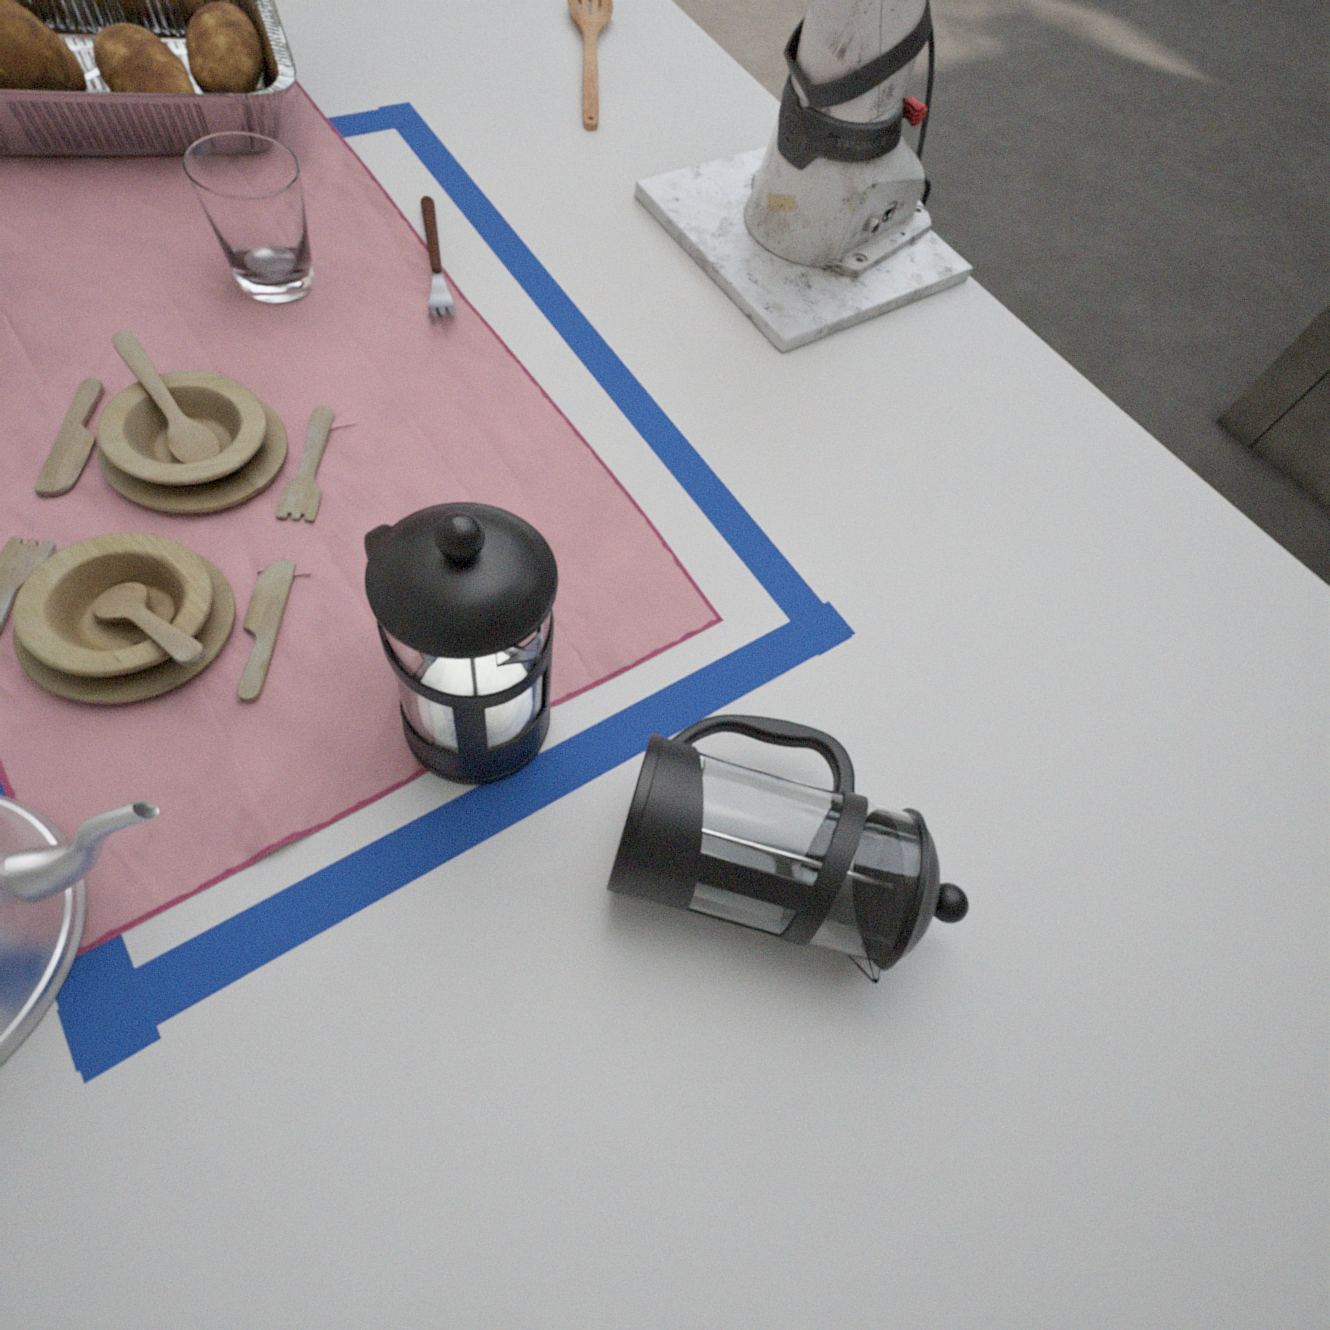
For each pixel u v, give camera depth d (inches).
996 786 26.70
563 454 30.74
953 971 23.60
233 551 26.65
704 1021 21.95
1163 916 25.41
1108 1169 21.79
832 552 30.44
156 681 23.67
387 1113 19.95
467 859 23.06
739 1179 20.38
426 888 22.53
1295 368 86.64
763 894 20.44
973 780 26.68
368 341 32.00
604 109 42.16
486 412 31.17
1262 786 28.24
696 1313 19.05
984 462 33.95
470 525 17.48
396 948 21.70
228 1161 19.13
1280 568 33.42
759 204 37.17
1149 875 26.00
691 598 28.45
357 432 29.70
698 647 27.56
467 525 17.44
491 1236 19.14
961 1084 22.19
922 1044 22.52
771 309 35.56
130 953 20.81
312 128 37.65
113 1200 18.57
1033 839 25.99
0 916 18.44
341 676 25.12
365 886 22.31
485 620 18.00
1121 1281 20.68
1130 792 27.35
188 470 26.21
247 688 24.18
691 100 43.79
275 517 27.51
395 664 19.49
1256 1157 22.53
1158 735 28.63
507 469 29.99
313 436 28.99
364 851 22.75
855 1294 19.67
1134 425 36.43
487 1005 21.36
